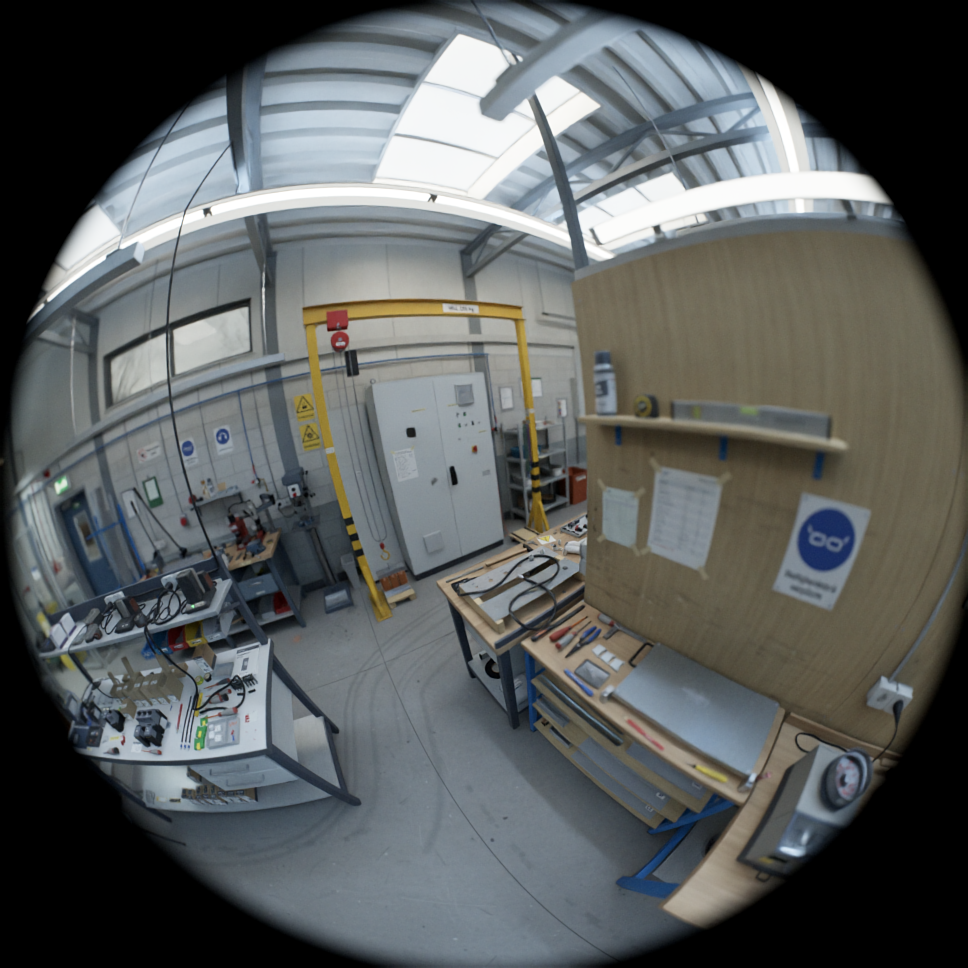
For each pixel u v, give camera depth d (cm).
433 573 302.6
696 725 46.5
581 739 89.0
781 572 45.1
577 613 109.2
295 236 165.8
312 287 212.6
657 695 60.7
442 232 243.3
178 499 175.0
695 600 70.3
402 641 208.2
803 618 38.7
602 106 56.6
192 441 177.9
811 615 36.6
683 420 57.5
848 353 21.0
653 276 54.5
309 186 76.8
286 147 59.2
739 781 26.1
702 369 54.2
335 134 65.4
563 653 90.4
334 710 138.6
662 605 82.0
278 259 179.6
